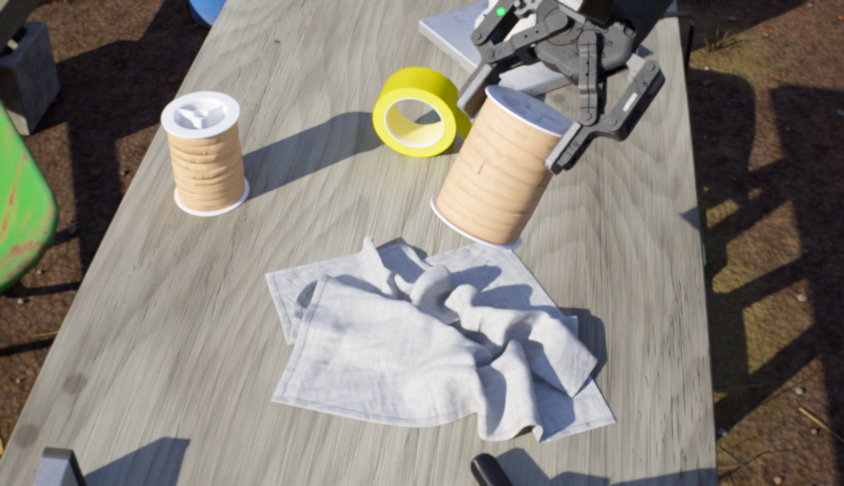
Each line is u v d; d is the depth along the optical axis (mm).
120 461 874
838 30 2865
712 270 2161
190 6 2836
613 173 1155
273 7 1408
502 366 916
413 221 1096
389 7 1406
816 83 2666
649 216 1104
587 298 1018
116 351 964
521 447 890
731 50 2773
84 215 2277
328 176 1148
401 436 899
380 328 962
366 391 932
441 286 989
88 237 2226
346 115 1229
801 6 2956
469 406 915
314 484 862
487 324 952
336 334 963
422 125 1192
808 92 2635
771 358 1985
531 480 866
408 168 1159
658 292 1023
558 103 1248
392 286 1002
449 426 907
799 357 1990
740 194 2337
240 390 933
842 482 1776
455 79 1283
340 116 1227
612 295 1021
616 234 1084
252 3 1416
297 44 1340
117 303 1009
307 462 878
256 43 1342
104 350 965
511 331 955
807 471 1794
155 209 1109
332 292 993
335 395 929
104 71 2686
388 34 1357
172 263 1050
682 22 2870
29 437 889
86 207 2296
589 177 1149
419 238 1078
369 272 1036
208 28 2831
